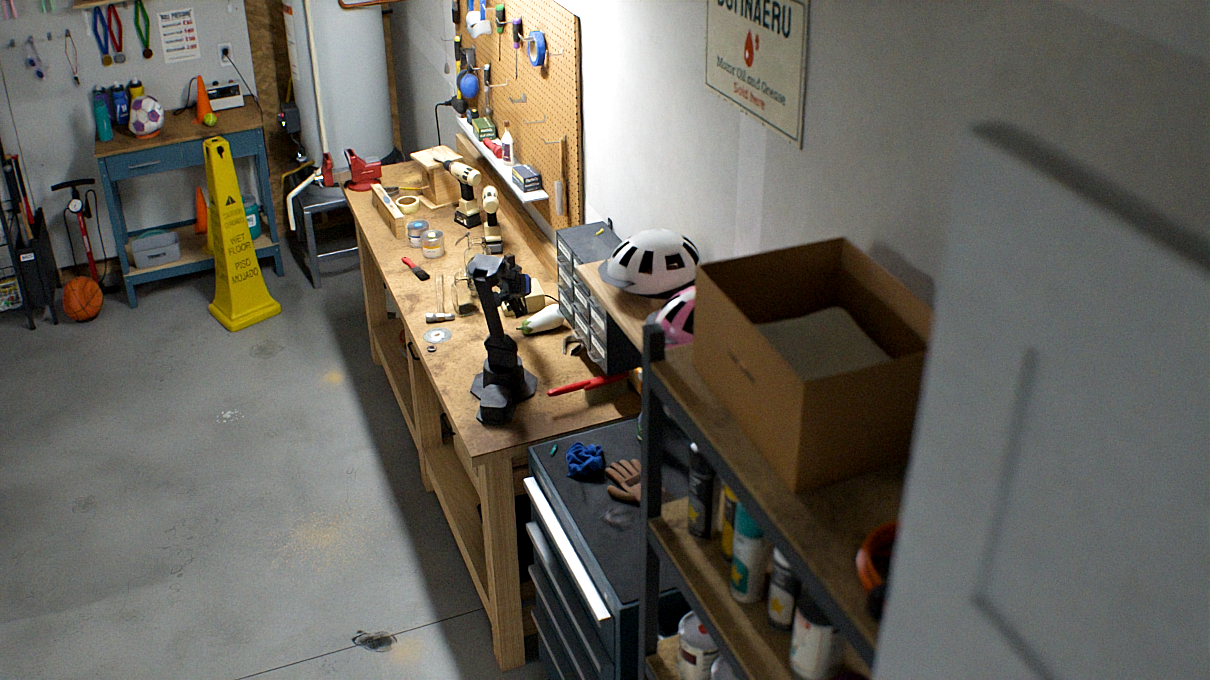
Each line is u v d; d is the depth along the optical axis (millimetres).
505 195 4404
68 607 3881
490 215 4103
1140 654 750
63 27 5424
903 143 1921
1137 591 745
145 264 5714
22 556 4113
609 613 2634
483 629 3797
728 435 1867
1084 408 771
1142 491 726
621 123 3172
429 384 4205
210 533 4234
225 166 5268
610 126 3260
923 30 1799
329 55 5437
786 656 1926
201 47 5763
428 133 5759
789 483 1735
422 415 4257
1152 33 1345
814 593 1601
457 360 3543
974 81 1705
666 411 3282
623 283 2682
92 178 5842
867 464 1760
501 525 3334
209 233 5831
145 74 5707
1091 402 763
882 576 1568
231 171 5299
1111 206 709
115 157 5377
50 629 3785
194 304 5797
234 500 4406
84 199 5875
